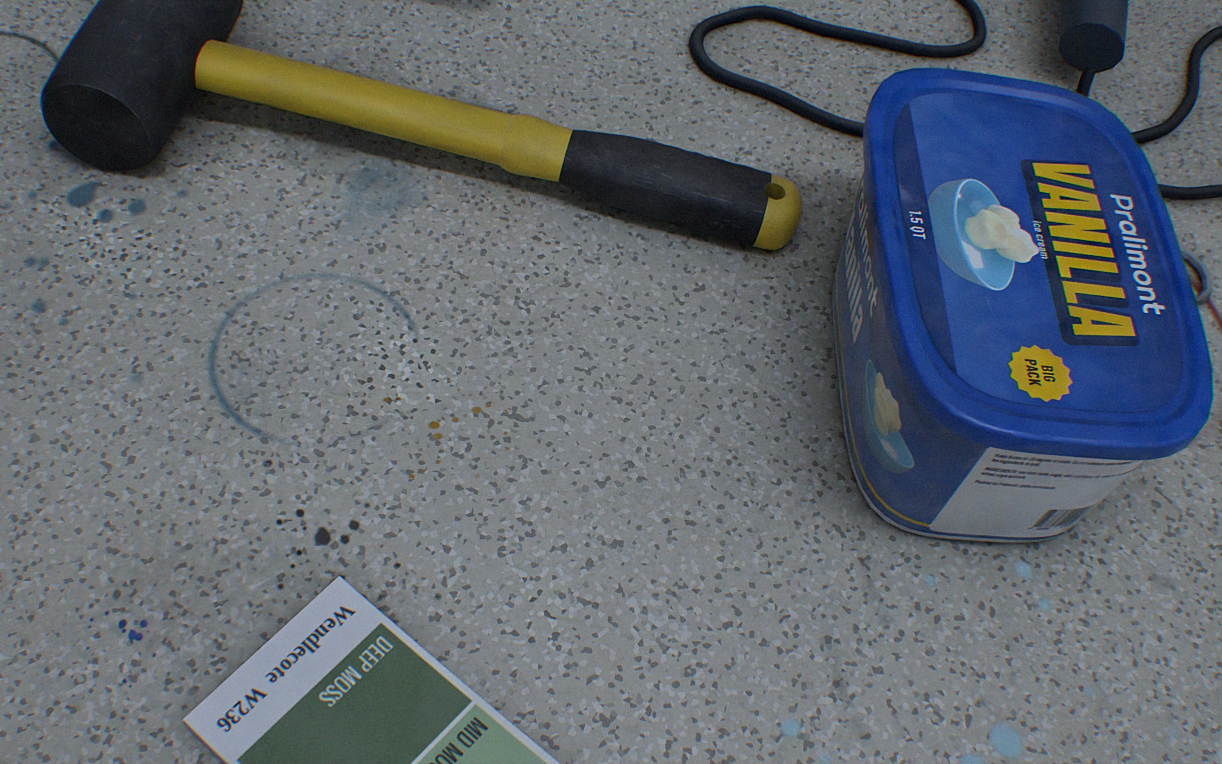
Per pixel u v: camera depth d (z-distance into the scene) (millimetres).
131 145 516
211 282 508
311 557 445
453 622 438
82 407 468
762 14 638
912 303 423
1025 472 427
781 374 515
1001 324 422
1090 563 480
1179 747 439
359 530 453
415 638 433
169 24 518
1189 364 424
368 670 417
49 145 540
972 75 494
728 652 443
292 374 487
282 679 411
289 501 457
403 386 490
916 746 430
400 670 418
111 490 450
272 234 525
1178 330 432
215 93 569
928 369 406
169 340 490
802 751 425
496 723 412
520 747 408
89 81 491
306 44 594
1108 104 641
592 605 448
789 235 540
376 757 400
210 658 419
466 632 436
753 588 459
